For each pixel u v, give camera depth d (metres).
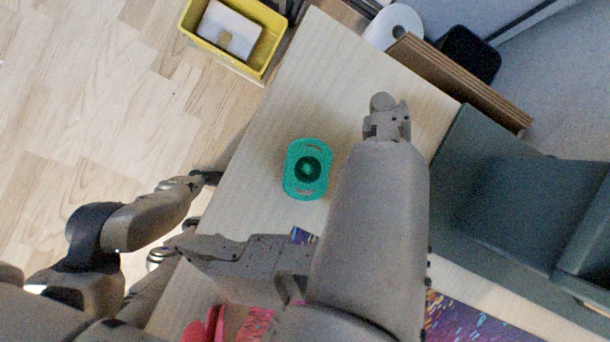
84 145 1.012
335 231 0.085
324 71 0.243
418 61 0.648
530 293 0.306
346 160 0.108
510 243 0.211
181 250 0.133
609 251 0.153
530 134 0.716
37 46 0.947
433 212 0.271
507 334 0.317
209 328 0.227
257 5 0.918
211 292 0.251
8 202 0.994
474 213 0.257
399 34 0.892
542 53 0.812
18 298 0.065
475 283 0.301
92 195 1.038
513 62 0.911
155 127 1.045
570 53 0.721
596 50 0.658
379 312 0.067
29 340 0.057
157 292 0.564
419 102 0.262
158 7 0.995
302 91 0.242
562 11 0.818
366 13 1.060
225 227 0.246
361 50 0.246
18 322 0.059
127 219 0.424
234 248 0.117
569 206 0.186
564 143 0.621
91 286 0.370
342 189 0.095
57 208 1.024
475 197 0.265
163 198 0.536
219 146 1.094
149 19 0.995
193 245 0.128
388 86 0.255
